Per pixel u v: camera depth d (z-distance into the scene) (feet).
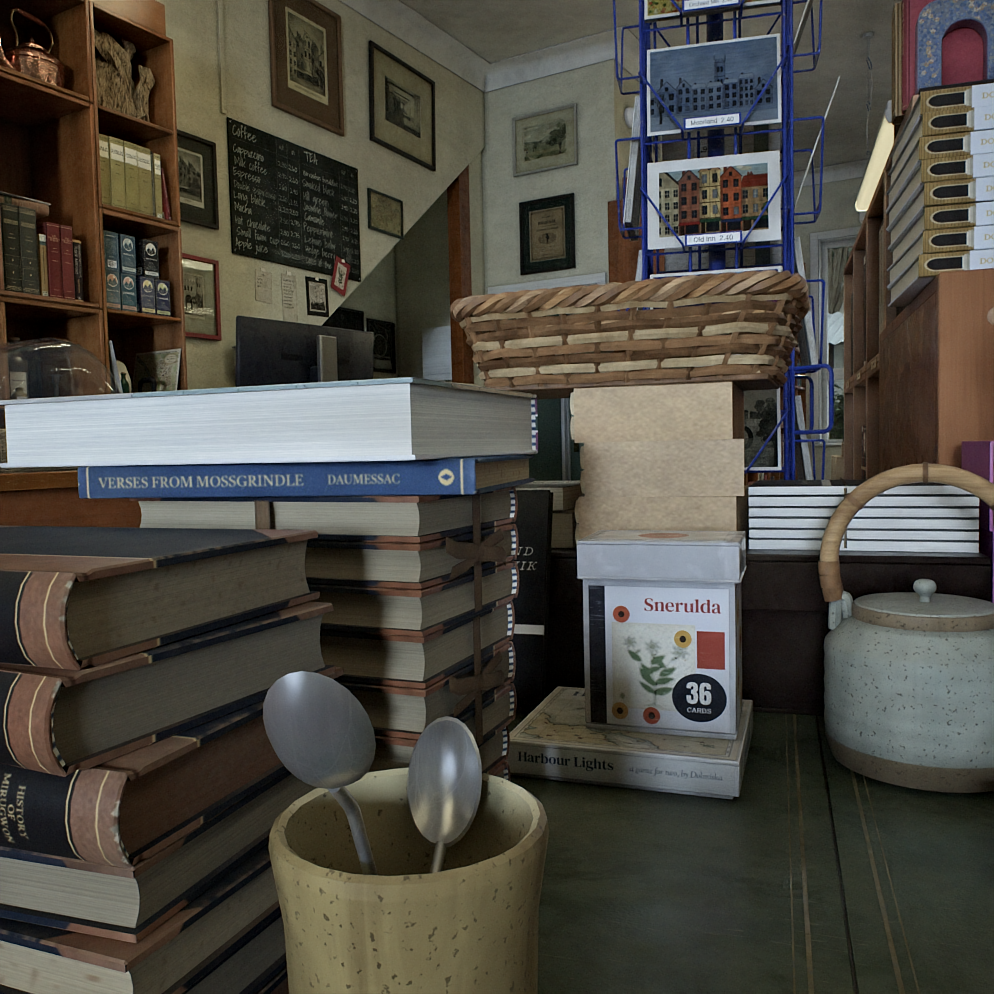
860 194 18.517
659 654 1.943
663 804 1.785
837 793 1.820
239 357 8.170
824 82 21.090
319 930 0.753
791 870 1.498
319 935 0.754
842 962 1.233
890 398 3.957
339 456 1.241
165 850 0.840
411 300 25.939
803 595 2.303
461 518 1.428
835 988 1.175
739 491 2.364
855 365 7.619
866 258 6.505
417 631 1.297
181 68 12.968
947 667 1.766
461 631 1.445
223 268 13.676
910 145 3.055
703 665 1.914
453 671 1.396
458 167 19.318
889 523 2.318
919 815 1.705
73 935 0.822
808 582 2.298
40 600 0.787
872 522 2.332
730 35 18.531
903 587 2.229
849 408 8.736
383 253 17.083
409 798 0.949
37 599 0.789
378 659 1.356
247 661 0.995
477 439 1.425
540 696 2.385
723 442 2.367
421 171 18.137
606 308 2.353
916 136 2.953
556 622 2.533
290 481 1.334
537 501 2.495
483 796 0.954
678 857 1.556
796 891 1.429
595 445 2.455
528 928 0.809
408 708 1.340
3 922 0.848
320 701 0.625
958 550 2.267
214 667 0.950
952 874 1.473
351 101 16.240
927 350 2.978
